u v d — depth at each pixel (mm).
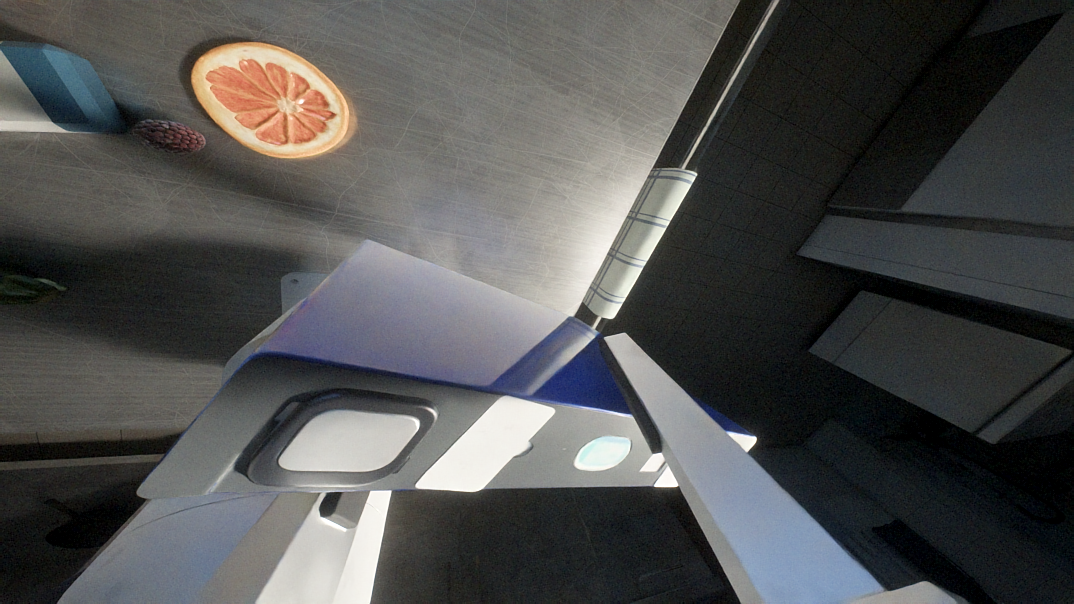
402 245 237
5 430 221
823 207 1572
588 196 261
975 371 1477
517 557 1035
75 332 205
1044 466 3515
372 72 186
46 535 960
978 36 1221
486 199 239
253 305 228
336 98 181
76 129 153
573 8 198
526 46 201
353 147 200
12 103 142
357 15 173
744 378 2132
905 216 1317
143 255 196
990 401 1417
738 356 1986
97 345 212
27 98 143
